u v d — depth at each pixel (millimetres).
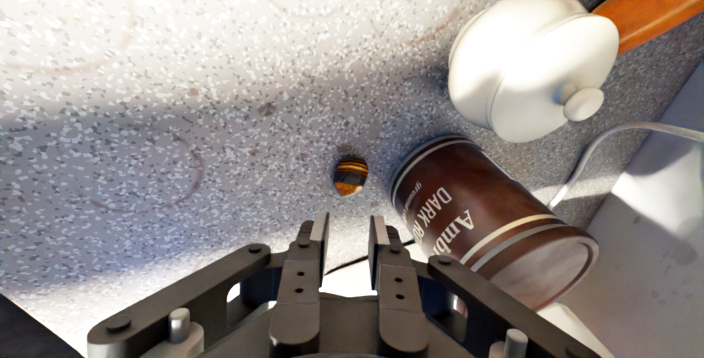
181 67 209
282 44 219
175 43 200
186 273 311
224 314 122
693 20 338
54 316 289
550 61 206
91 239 259
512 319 109
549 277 265
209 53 209
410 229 311
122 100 209
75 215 244
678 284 460
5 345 1504
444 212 271
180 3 191
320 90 247
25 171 218
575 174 428
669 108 414
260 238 317
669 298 475
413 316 94
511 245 230
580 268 272
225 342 94
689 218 428
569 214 496
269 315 105
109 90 204
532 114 225
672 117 413
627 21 273
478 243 245
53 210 237
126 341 94
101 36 189
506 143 357
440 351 96
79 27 185
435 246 275
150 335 100
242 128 244
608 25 210
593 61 215
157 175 245
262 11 205
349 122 273
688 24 339
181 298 109
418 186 296
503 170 292
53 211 237
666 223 449
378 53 246
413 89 275
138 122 220
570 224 516
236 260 131
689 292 453
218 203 276
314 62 233
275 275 138
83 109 206
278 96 239
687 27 341
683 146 412
